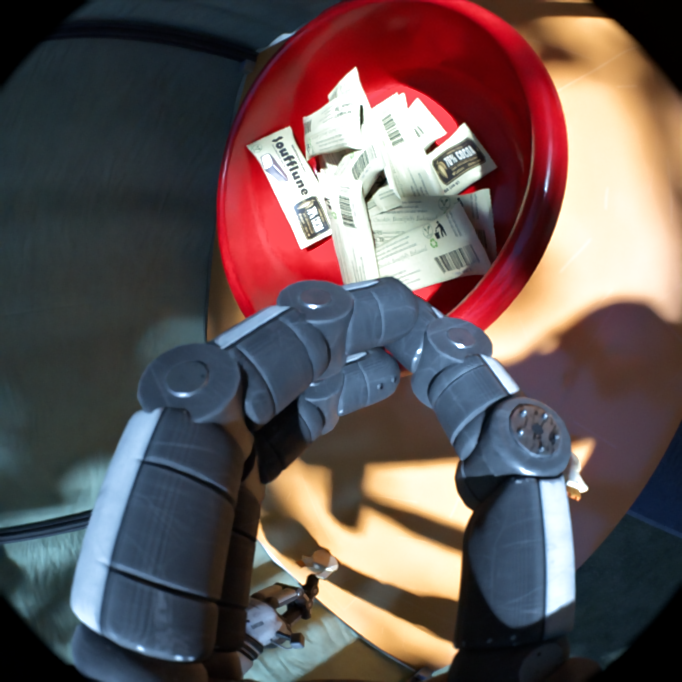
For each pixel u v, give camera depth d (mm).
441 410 94
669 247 157
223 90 549
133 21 284
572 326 241
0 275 345
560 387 254
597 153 188
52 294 451
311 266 428
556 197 134
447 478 352
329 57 276
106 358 584
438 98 286
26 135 275
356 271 342
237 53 476
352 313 90
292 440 94
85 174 424
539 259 152
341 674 415
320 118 283
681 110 90
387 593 444
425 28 188
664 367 174
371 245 307
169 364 64
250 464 80
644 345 190
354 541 483
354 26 219
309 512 559
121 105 405
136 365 642
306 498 558
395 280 102
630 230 185
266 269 388
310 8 337
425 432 368
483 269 234
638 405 196
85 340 544
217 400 58
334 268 430
